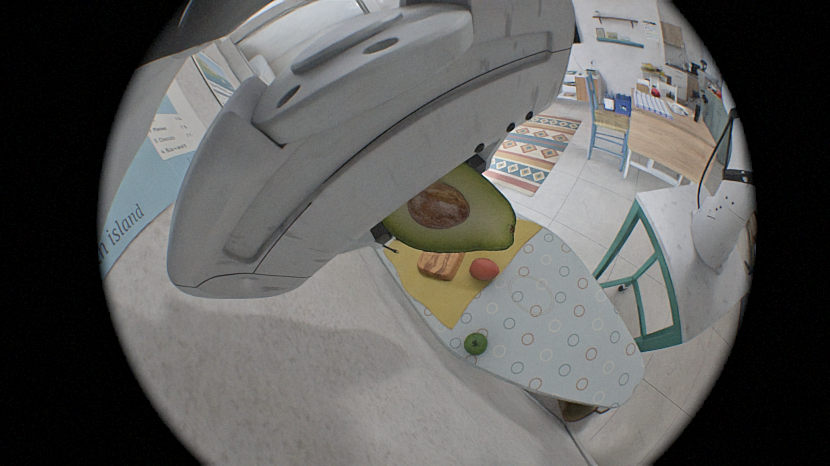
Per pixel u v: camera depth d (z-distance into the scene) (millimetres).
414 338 356
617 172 1132
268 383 60
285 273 64
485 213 118
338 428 67
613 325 192
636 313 546
